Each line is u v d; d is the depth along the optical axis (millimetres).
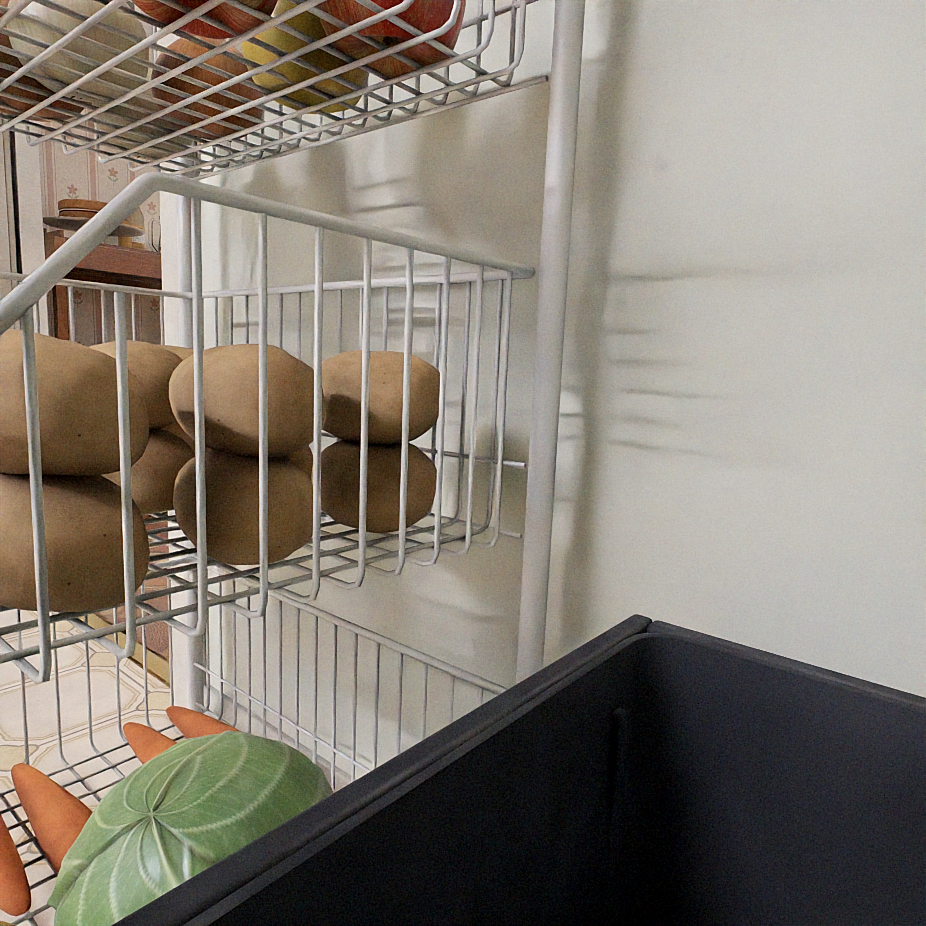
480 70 341
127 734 568
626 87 360
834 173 301
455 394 458
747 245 327
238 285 617
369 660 542
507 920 239
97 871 313
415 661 507
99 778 670
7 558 217
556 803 260
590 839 286
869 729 262
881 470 299
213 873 157
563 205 348
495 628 453
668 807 316
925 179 280
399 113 468
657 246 357
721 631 353
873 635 307
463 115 432
